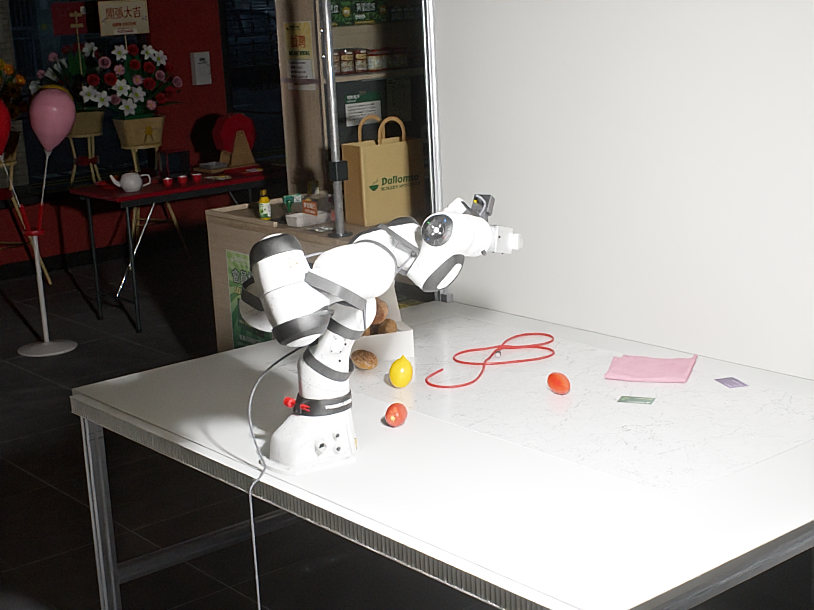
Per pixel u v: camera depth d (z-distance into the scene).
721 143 3.413
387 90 6.489
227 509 4.680
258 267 2.560
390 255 2.673
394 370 3.407
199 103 9.480
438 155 4.246
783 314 3.364
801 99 3.211
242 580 4.111
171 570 4.209
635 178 3.653
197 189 7.240
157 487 4.923
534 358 3.615
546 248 3.966
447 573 2.413
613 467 2.809
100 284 8.455
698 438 2.957
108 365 6.586
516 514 2.594
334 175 4.845
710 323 3.547
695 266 3.550
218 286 5.557
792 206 3.285
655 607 2.251
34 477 5.091
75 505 4.789
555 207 3.907
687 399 3.228
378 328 3.724
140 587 4.099
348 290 2.564
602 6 3.631
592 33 3.676
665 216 3.597
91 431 3.580
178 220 9.509
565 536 2.481
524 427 3.086
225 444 3.079
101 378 6.368
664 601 2.248
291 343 2.558
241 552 4.316
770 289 3.380
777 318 3.380
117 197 6.951
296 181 6.168
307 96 5.979
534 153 3.932
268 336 5.328
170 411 3.343
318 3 5.819
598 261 3.815
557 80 3.808
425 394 3.370
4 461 5.285
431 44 4.170
